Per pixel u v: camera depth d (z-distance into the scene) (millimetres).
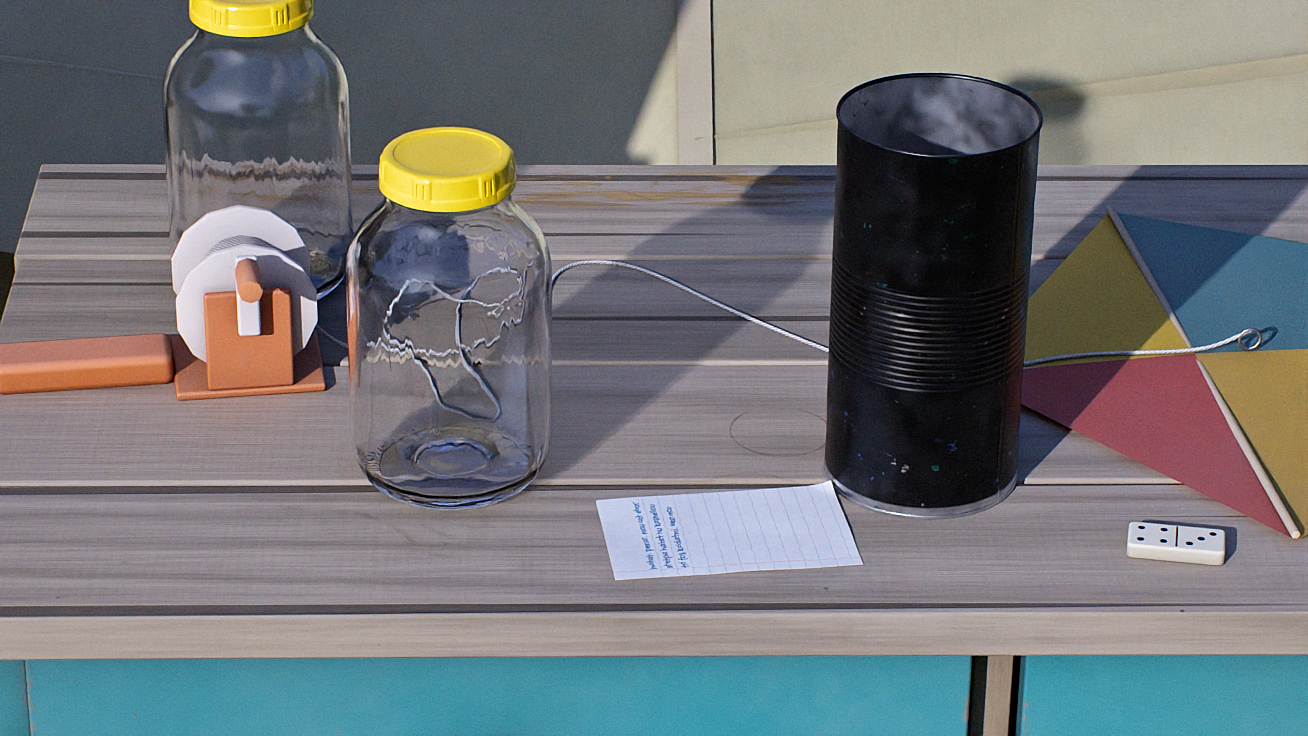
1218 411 1883
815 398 1905
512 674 1748
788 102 2966
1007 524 1790
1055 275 2030
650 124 2945
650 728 1765
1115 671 1756
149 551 1756
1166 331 1962
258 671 1743
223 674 1743
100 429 1865
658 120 2944
